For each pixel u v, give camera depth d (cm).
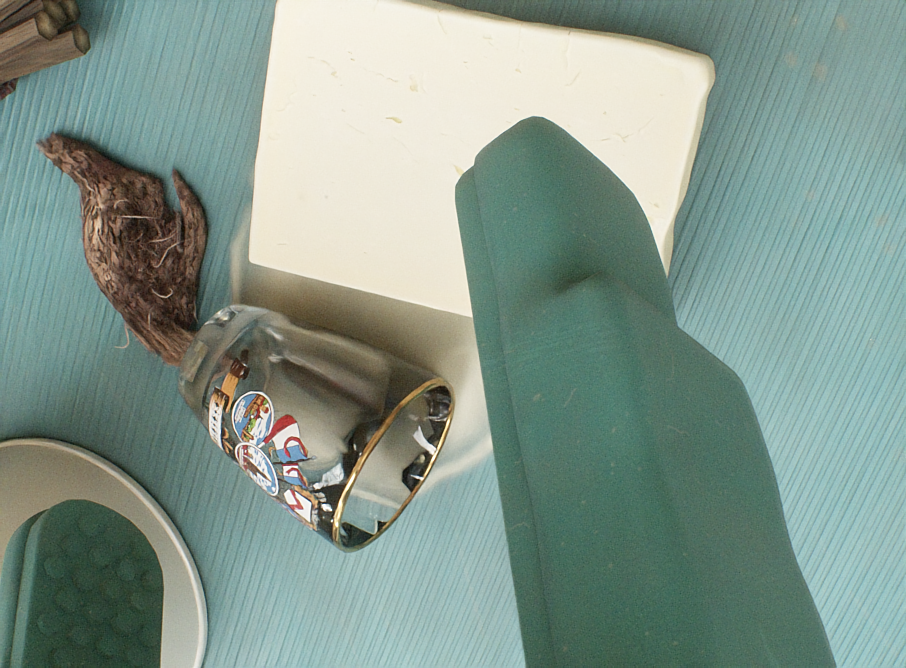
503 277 10.6
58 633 14.4
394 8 27.6
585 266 10.5
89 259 33.3
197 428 35.2
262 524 35.4
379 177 28.6
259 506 35.3
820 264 29.3
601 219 11.3
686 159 26.6
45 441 36.4
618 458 8.7
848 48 27.9
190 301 33.7
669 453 8.7
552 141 11.6
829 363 29.8
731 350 30.4
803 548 31.1
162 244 33.6
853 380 29.8
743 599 8.2
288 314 33.5
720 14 28.6
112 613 15.2
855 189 28.7
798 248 29.4
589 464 8.8
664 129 26.6
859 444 30.1
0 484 33.9
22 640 14.0
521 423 9.5
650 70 26.4
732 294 30.1
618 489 8.5
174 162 33.4
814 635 8.8
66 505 15.7
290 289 33.3
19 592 14.7
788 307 29.8
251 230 29.9
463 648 34.6
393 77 28.0
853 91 28.1
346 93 28.4
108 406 35.9
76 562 15.2
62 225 34.9
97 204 32.9
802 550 31.1
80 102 33.8
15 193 35.1
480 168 11.7
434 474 33.5
